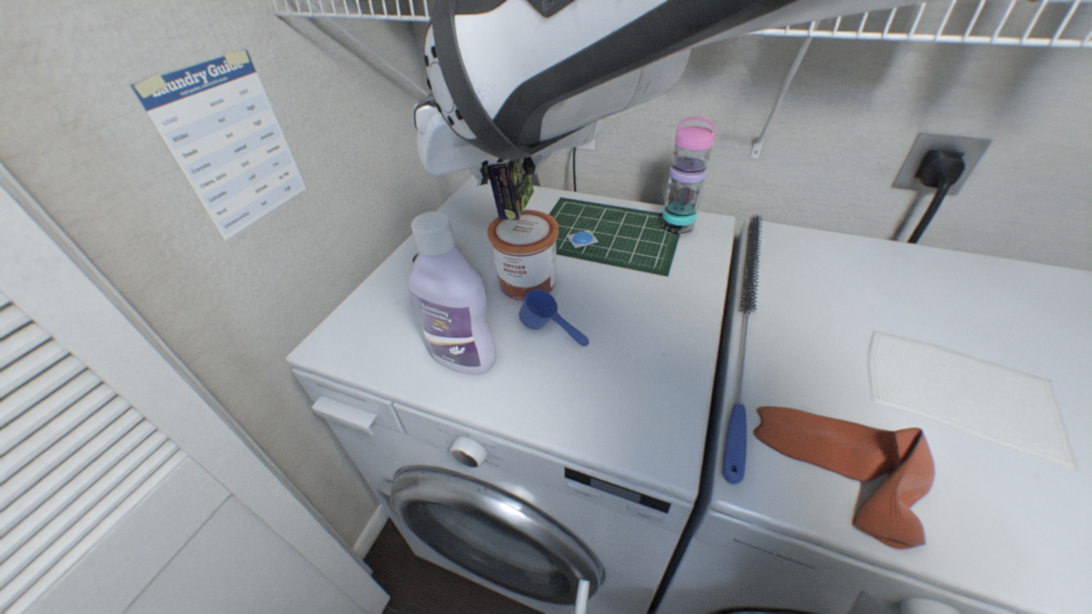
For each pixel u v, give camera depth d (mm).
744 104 970
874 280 843
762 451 604
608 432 635
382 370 736
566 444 625
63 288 482
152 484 622
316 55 891
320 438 1143
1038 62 766
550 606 1212
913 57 820
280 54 821
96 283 585
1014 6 734
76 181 596
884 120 897
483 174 524
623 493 623
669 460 601
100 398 541
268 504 817
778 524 539
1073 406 633
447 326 655
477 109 247
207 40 705
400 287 889
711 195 1128
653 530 675
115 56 605
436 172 468
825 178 1006
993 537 516
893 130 902
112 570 596
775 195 1070
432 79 266
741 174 1068
